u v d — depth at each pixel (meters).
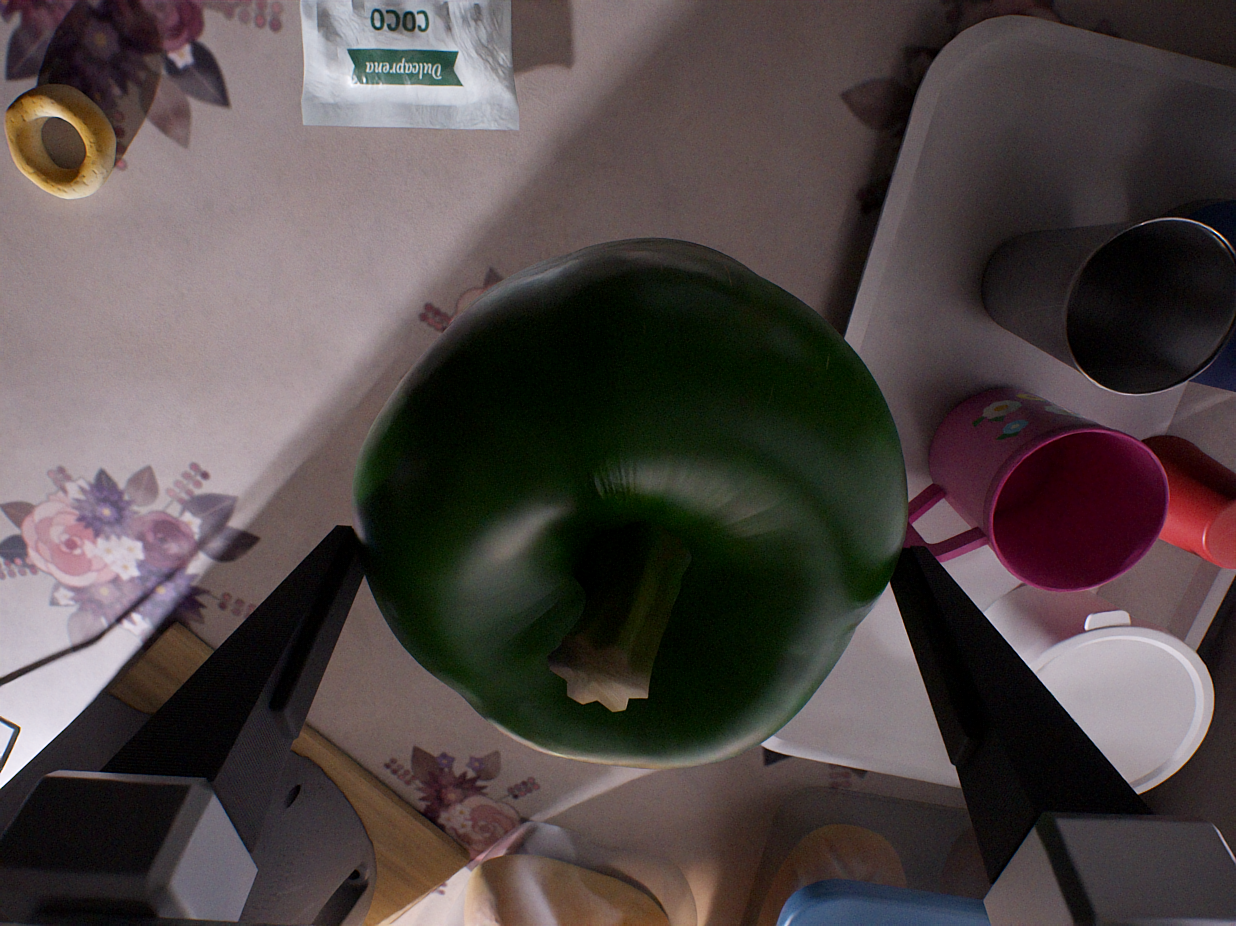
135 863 0.069
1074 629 0.412
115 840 0.071
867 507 0.095
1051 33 0.368
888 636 0.497
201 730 0.084
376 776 0.549
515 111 0.400
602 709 0.108
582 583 0.105
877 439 0.096
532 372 0.088
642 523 0.102
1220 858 0.071
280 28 0.400
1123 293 0.388
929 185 0.411
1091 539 0.401
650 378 0.085
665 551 0.102
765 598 0.101
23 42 0.405
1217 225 0.369
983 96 0.397
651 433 0.086
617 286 0.092
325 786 0.526
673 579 0.101
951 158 0.407
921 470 0.462
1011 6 0.386
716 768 0.537
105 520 0.492
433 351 0.099
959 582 0.484
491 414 0.087
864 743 0.507
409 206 0.426
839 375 0.094
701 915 0.580
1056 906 0.071
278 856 0.482
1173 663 0.413
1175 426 0.448
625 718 0.108
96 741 0.491
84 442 0.476
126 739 0.501
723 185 0.418
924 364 0.442
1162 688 0.418
